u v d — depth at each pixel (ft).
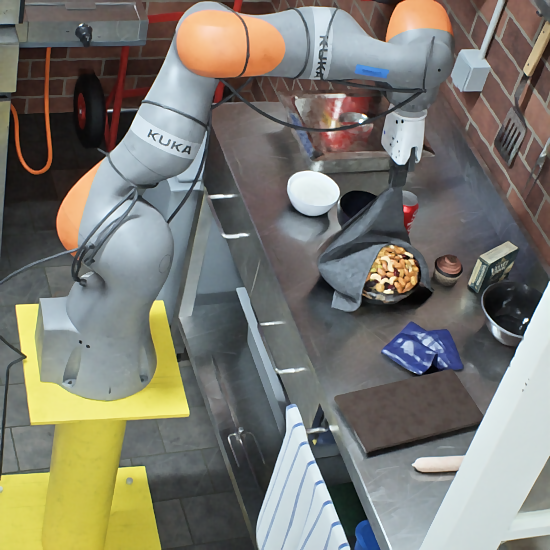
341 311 8.937
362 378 8.521
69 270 12.867
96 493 9.736
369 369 8.593
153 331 9.287
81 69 14.287
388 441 8.092
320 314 8.874
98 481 9.631
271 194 9.689
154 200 11.876
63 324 8.504
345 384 8.452
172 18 13.045
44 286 12.641
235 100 15.293
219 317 11.891
